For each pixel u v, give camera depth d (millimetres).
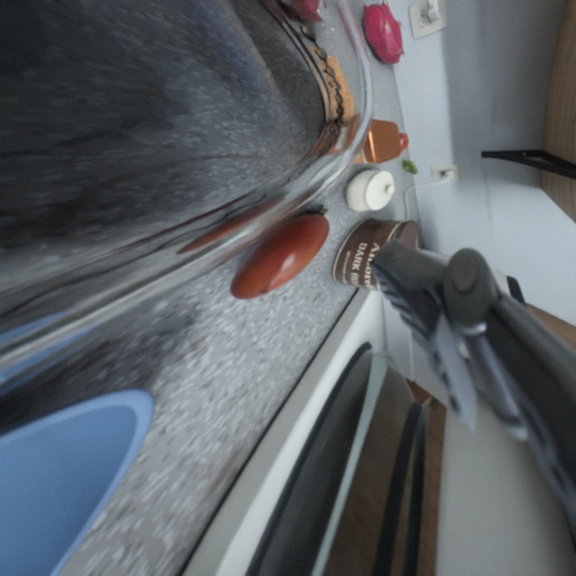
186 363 171
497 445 201
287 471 215
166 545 188
